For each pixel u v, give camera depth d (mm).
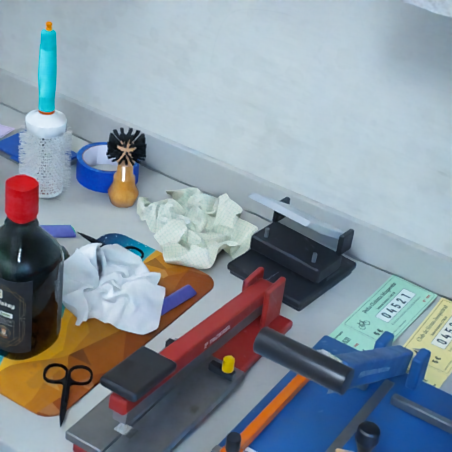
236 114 1603
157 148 1697
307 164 1571
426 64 1404
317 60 1490
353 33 1442
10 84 1816
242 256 1514
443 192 1469
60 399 1260
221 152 1649
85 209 1605
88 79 1734
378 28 1420
